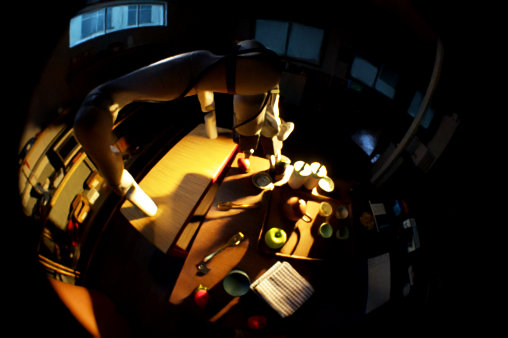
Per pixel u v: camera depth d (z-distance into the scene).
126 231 0.907
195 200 0.697
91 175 0.959
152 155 1.699
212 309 0.250
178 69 0.128
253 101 0.227
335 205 0.555
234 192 0.587
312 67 2.818
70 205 0.596
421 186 1.022
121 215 1.008
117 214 0.998
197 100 2.779
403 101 2.020
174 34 1.627
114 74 0.984
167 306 0.525
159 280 0.686
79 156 0.563
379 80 2.149
